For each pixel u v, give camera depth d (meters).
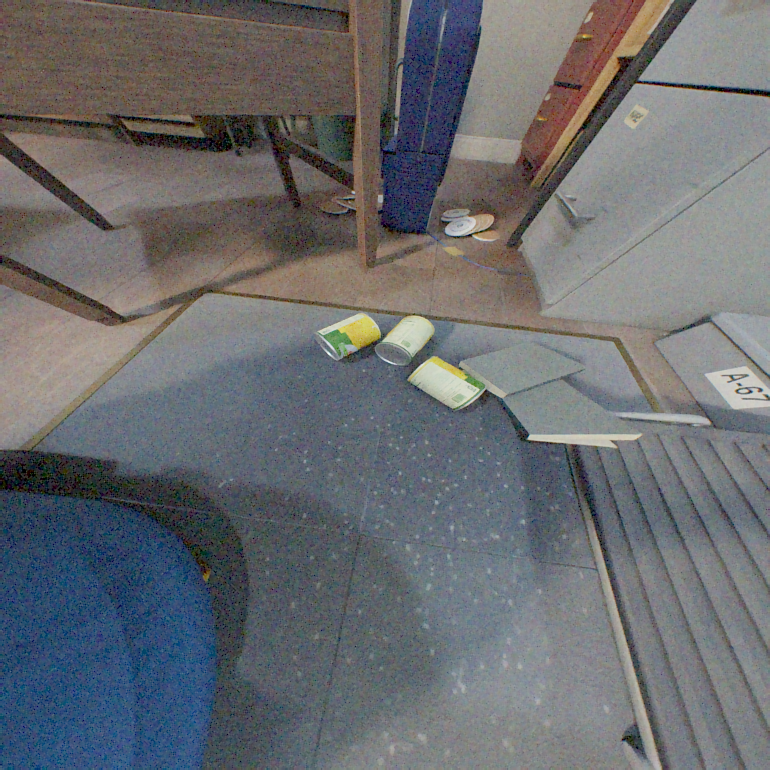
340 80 0.243
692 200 0.235
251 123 1.165
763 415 0.287
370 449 0.284
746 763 0.132
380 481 0.263
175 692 0.107
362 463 0.274
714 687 0.149
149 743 0.093
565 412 0.239
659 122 0.279
